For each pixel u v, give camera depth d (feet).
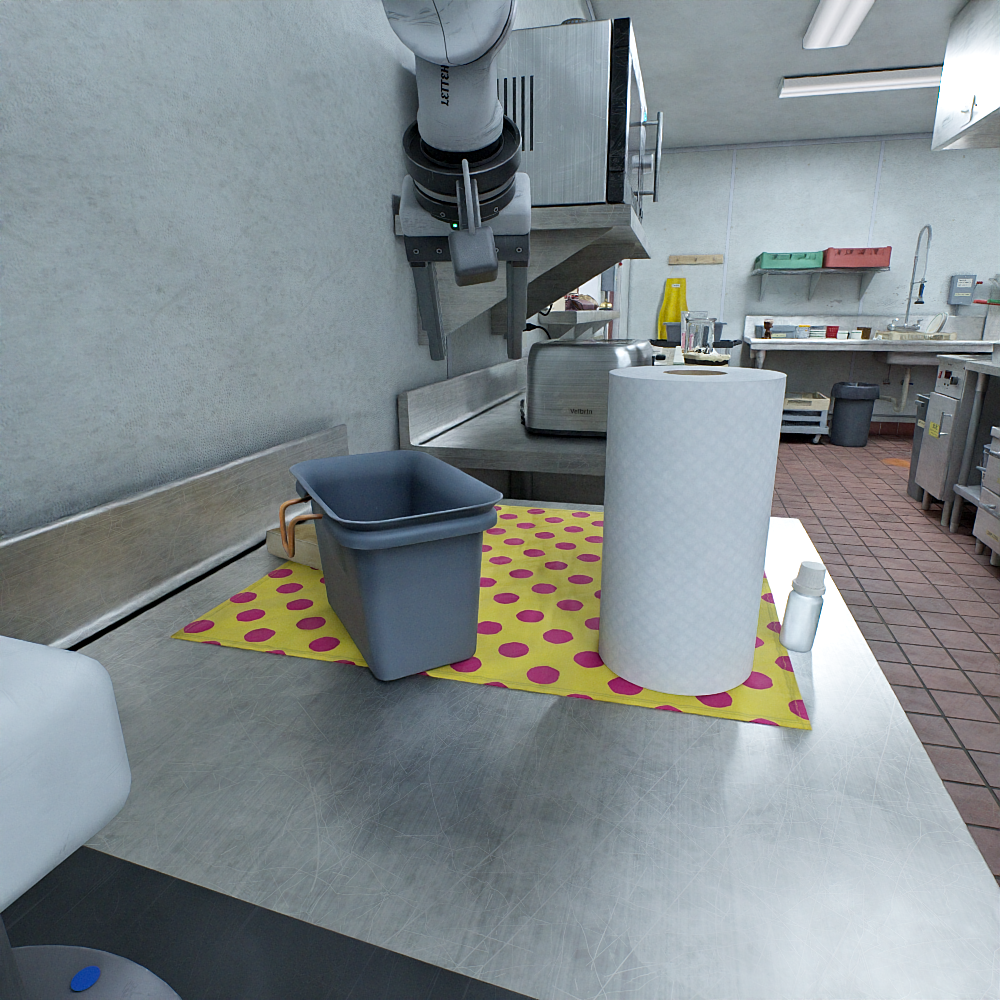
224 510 2.474
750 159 19.026
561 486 7.090
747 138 18.378
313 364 3.199
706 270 20.166
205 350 2.462
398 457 2.099
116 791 0.431
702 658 1.531
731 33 11.349
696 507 1.426
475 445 4.189
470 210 1.091
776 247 19.488
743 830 1.161
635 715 1.496
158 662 1.735
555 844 1.134
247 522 2.615
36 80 1.750
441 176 1.177
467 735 1.430
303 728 1.457
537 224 3.733
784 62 12.692
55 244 1.841
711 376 1.445
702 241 19.968
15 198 1.720
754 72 13.234
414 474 2.062
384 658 1.586
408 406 4.141
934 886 1.041
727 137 18.269
